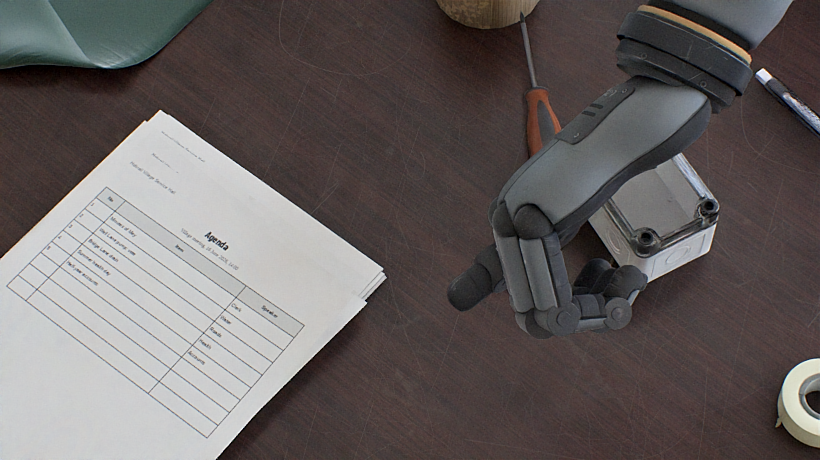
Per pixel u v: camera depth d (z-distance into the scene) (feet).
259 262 3.777
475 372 3.698
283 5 4.208
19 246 3.832
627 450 3.599
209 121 4.041
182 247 3.806
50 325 3.715
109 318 3.722
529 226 2.528
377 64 4.113
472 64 4.106
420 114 4.037
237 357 3.667
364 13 4.190
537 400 3.661
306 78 4.097
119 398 3.626
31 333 3.705
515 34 4.148
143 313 3.726
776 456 3.585
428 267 3.830
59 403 3.623
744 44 2.578
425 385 3.685
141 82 4.102
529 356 3.714
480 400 3.664
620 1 4.191
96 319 3.721
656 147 2.523
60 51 4.088
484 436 3.622
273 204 3.879
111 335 3.701
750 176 3.931
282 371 3.641
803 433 3.563
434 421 3.642
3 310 3.733
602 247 3.846
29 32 4.143
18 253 3.804
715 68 2.527
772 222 3.869
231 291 3.746
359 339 3.744
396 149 3.990
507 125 4.016
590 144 2.544
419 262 3.837
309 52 4.135
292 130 4.023
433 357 3.718
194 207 3.858
